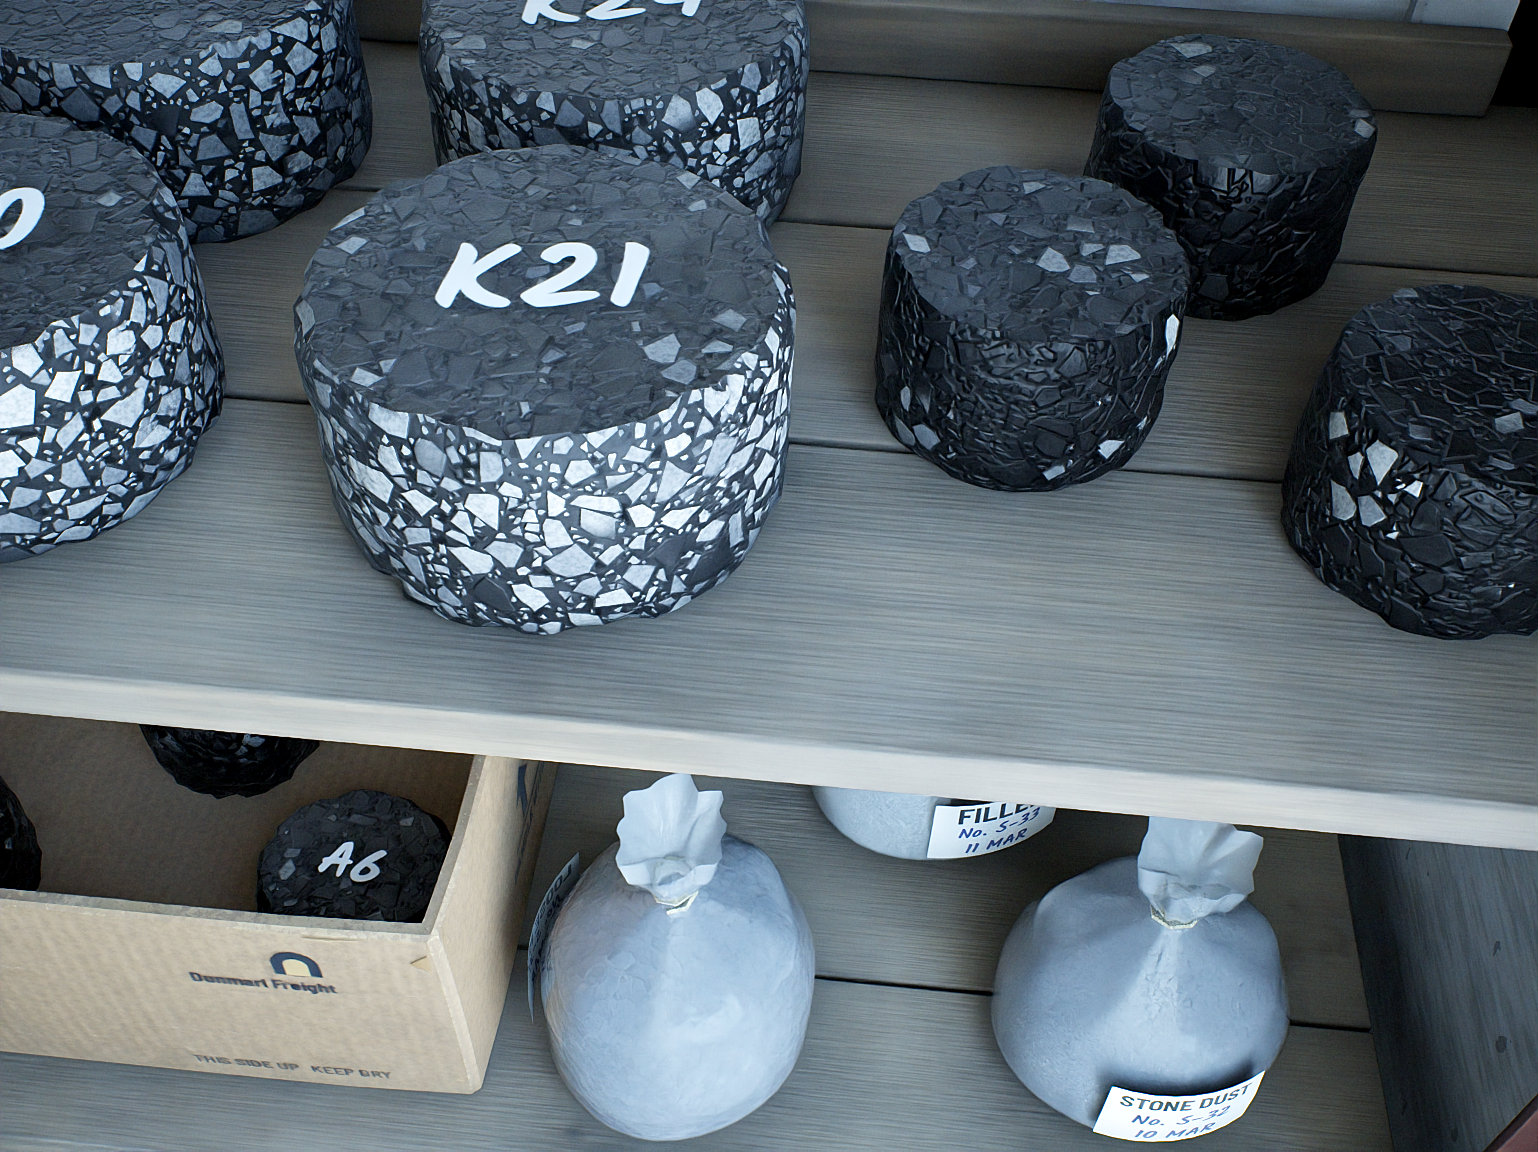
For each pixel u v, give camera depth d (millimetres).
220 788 850
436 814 861
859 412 534
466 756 888
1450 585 451
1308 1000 803
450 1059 722
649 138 537
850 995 799
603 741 448
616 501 422
